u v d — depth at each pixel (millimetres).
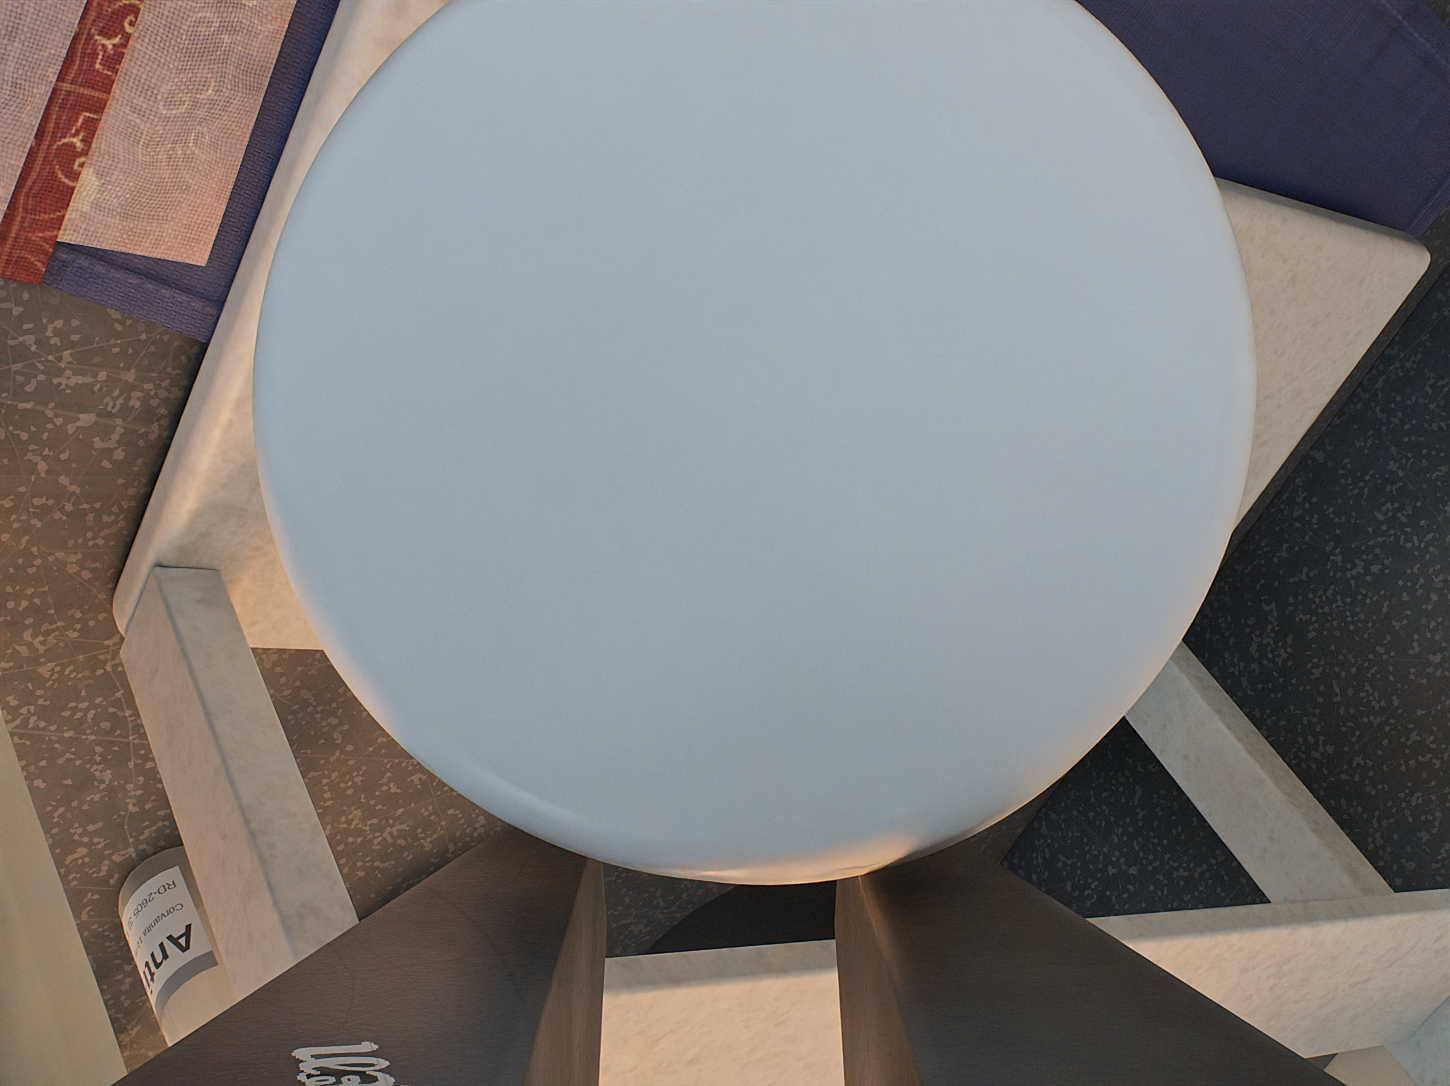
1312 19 388
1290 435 442
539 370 93
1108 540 89
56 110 267
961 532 90
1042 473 90
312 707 371
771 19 95
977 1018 79
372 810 398
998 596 89
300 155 280
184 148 281
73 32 260
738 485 91
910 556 90
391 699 91
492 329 94
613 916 464
